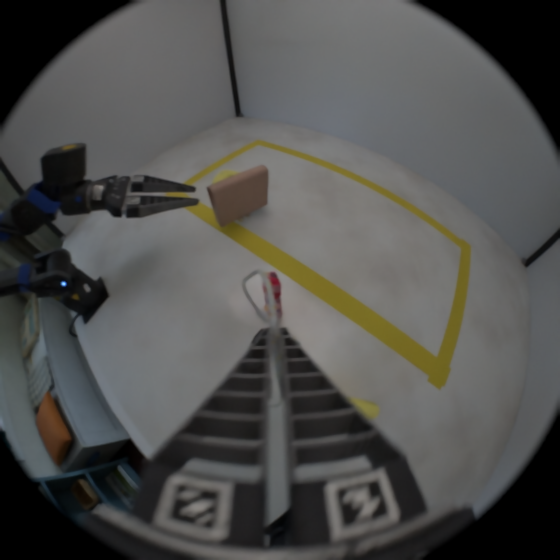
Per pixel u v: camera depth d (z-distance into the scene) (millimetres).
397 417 227
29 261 1137
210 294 342
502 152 223
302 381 85
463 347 261
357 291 331
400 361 269
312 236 391
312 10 206
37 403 489
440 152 401
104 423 778
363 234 390
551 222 166
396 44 204
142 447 214
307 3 182
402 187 474
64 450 383
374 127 501
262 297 335
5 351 471
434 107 303
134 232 433
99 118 348
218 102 672
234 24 334
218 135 681
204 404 66
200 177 519
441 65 175
